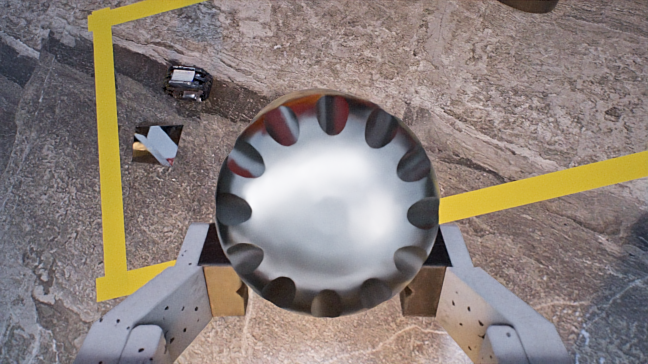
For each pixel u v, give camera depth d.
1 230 0.614
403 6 0.628
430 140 0.568
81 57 0.679
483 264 0.517
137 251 0.578
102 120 0.642
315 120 0.080
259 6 0.661
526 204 0.529
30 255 0.597
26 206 0.619
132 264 0.574
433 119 0.575
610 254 0.502
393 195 0.080
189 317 0.105
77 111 0.652
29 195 0.623
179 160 0.607
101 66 0.669
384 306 0.518
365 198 0.079
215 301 0.111
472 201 0.539
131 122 0.635
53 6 0.715
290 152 0.079
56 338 0.560
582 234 0.512
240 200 0.081
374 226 0.080
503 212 0.530
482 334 0.100
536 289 0.502
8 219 0.617
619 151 0.532
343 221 0.079
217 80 0.635
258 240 0.080
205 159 0.602
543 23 0.592
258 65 0.633
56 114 0.656
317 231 0.079
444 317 0.111
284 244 0.080
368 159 0.080
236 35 0.652
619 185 0.521
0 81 0.687
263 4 0.661
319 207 0.079
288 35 0.640
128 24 0.684
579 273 0.500
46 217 0.610
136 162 0.615
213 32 0.659
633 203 0.514
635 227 0.506
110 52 0.674
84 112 0.650
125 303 0.093
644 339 0.474
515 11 0.603
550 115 0.556
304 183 0.079
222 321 0.539
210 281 0.107
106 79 0.661
